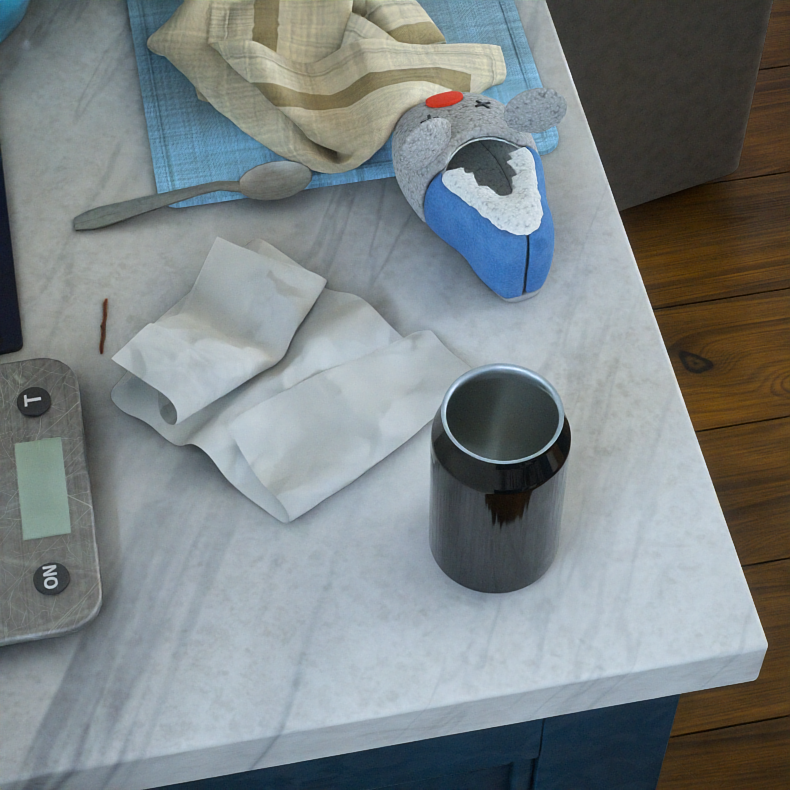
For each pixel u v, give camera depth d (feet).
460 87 3.726
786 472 6.898
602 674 3.062
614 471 3.287
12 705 3.030
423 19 3.810
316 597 3.143
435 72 3.706
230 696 3.038
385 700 3.033
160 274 3.546
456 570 3.097
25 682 3.054
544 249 3.402
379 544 3.203
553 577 3.164
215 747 2.999
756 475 6.891
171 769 3.032
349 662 3.073
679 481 3.275
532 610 3.128
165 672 3.064
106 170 3.699
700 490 3.264
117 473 3.288
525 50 3.872
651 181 7.496
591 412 3.360
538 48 3.892
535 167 3.478
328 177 3.671
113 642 3.096
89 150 3.730
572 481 3.275
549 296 3.513
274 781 3.295
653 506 3.245
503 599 3.140
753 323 7.298
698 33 6.911
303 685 3.049
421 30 3.791
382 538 3.210
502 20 3.923
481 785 3.583
